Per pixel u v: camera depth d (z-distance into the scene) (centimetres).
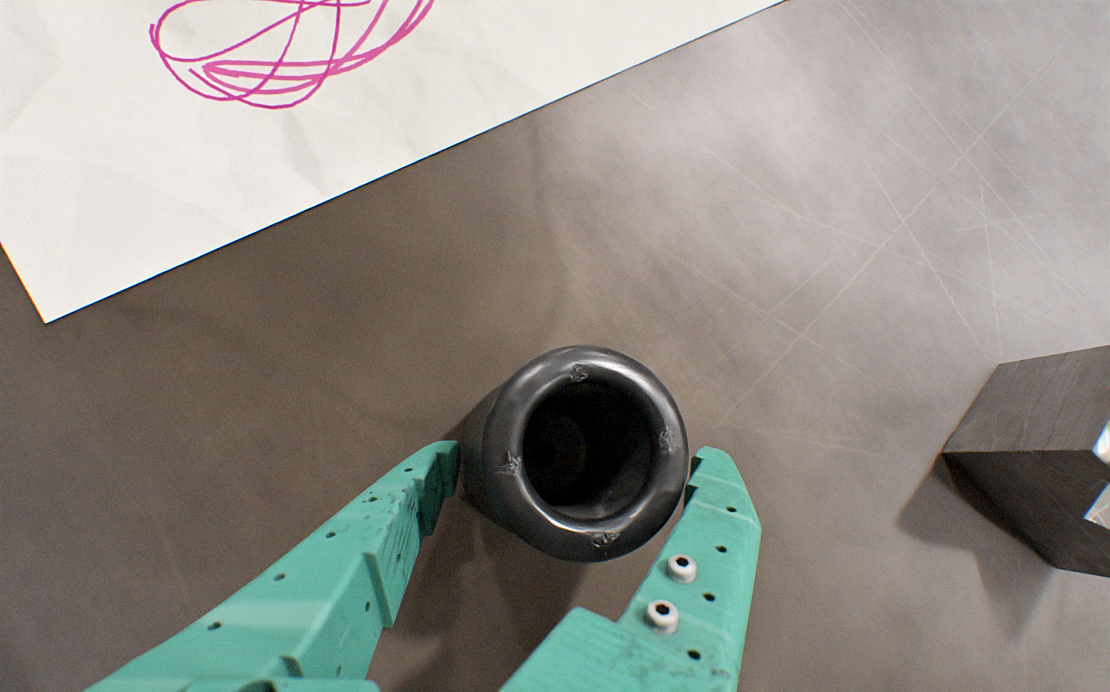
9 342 12.1
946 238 18.4
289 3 15.0
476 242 14.9
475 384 14.1
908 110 19.2
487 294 14.7
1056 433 14.0
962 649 15.6
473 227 15.0
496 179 15.4
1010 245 18.9
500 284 14.8
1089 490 13.7
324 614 7.4
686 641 6.8
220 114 14.0
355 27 15.3
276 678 5.4
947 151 19.2
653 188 16.4
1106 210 20.3
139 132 13.5
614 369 9.7
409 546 10.1
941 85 19.7
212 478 12.5
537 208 15.5
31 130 13.0
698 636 6.8
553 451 13.6
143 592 11.8
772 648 14.4
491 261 14.9
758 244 16.8
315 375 13.4
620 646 5.6
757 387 15.8
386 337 13.9
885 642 15.1
